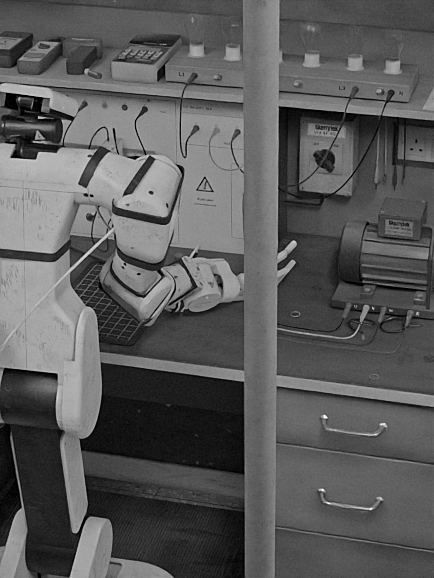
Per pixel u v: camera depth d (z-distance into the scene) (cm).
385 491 335.0
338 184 369.1
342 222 381.8
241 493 429.7
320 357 332.0
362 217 379.7
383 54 359.2
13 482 438.9
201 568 402.8
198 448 427.6
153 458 433.4
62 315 293.5
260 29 103.7
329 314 348.8
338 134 363.2
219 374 330.1
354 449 332.2
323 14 361.0
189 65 351.7
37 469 311.7
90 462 439.1
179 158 368.7
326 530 344.0
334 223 382.6
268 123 107.0
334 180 368.9
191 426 424.9
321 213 382.3
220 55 357.5
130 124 368.1
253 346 115.3
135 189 282.7
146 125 367.1
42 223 287.4
